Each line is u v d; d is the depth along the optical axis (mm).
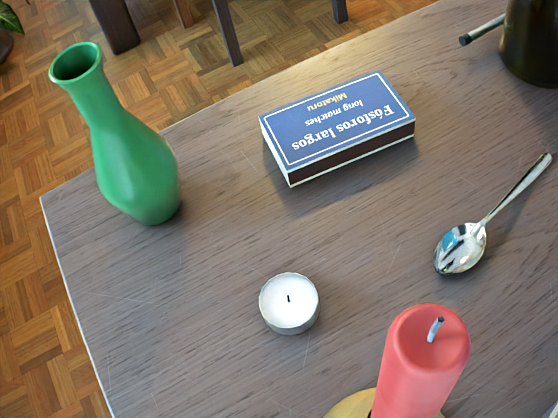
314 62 471
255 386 332
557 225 363
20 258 1384
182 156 434
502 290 344
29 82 1764
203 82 1635
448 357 94
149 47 1761
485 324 334
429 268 359
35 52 1852
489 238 365
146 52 1749
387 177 400
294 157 392
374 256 369
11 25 1670
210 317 360
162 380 340
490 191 384
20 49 1880
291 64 1629
